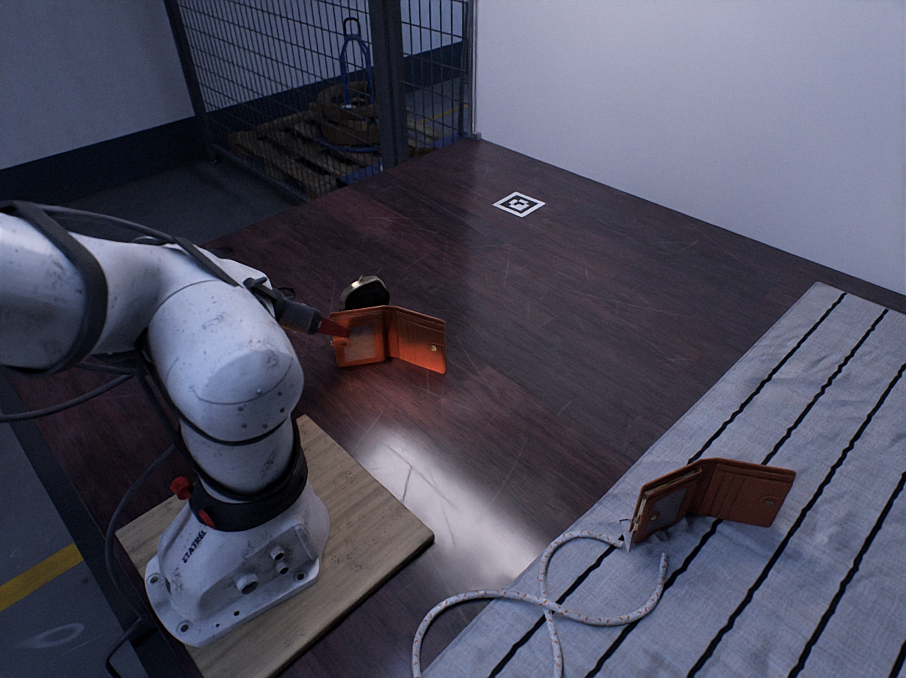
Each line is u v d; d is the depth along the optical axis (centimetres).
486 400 99.3
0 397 102.3
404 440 93.2
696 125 133.7
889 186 112.9
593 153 156.1
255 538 69.1
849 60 108.8
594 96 148.7
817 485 85.5
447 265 130.1
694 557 77.5
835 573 75.4
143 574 75.8
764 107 122.2
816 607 72.3
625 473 87.6
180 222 329.6
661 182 145.9
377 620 72.1
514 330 113.0
